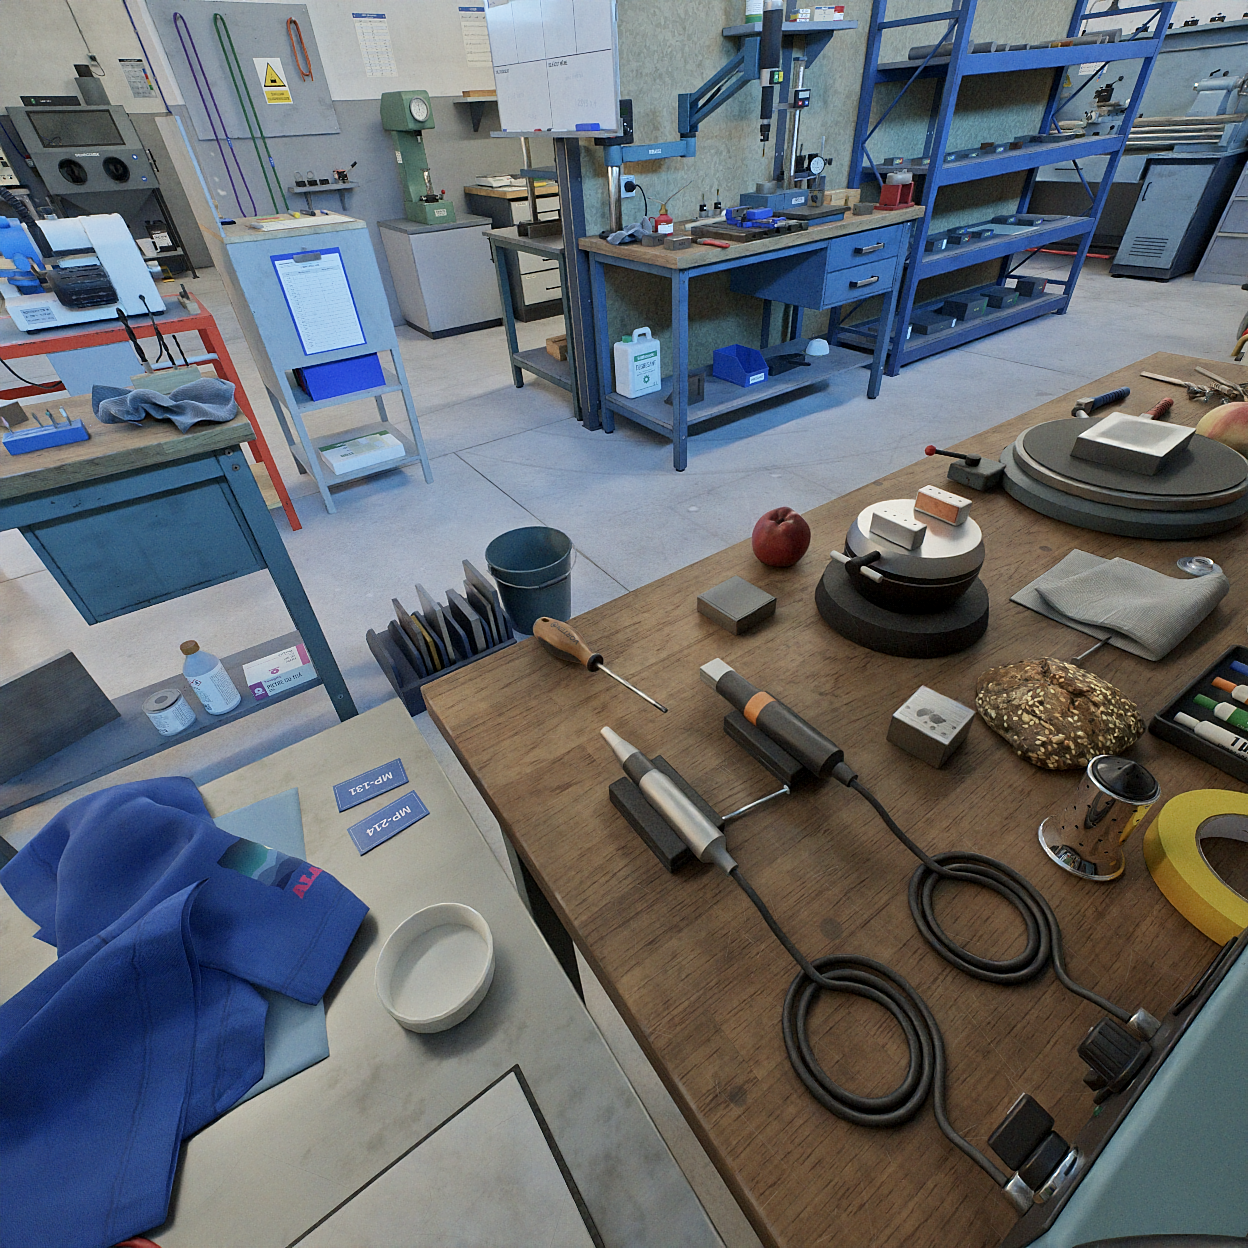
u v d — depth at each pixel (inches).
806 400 138.01
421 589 70.13
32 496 43.88
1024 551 30.37
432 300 183.06
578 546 96.48
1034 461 33.23
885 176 141.43
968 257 141.57
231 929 17.19
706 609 27.46
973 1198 13.01
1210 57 185.44
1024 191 172.24
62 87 254.37
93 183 251.67
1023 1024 15.27
